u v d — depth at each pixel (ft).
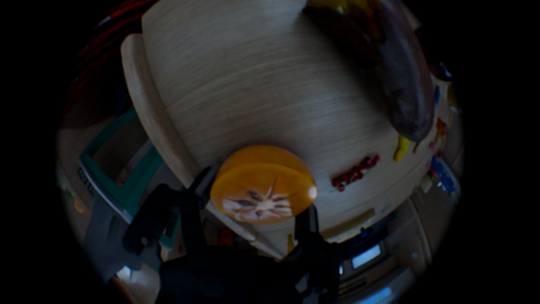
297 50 0.206
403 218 2.055
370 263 2.580
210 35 0.181
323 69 0.225
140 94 0.190
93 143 0.425
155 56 0.182
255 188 0.259
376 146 0.338
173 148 0.293
